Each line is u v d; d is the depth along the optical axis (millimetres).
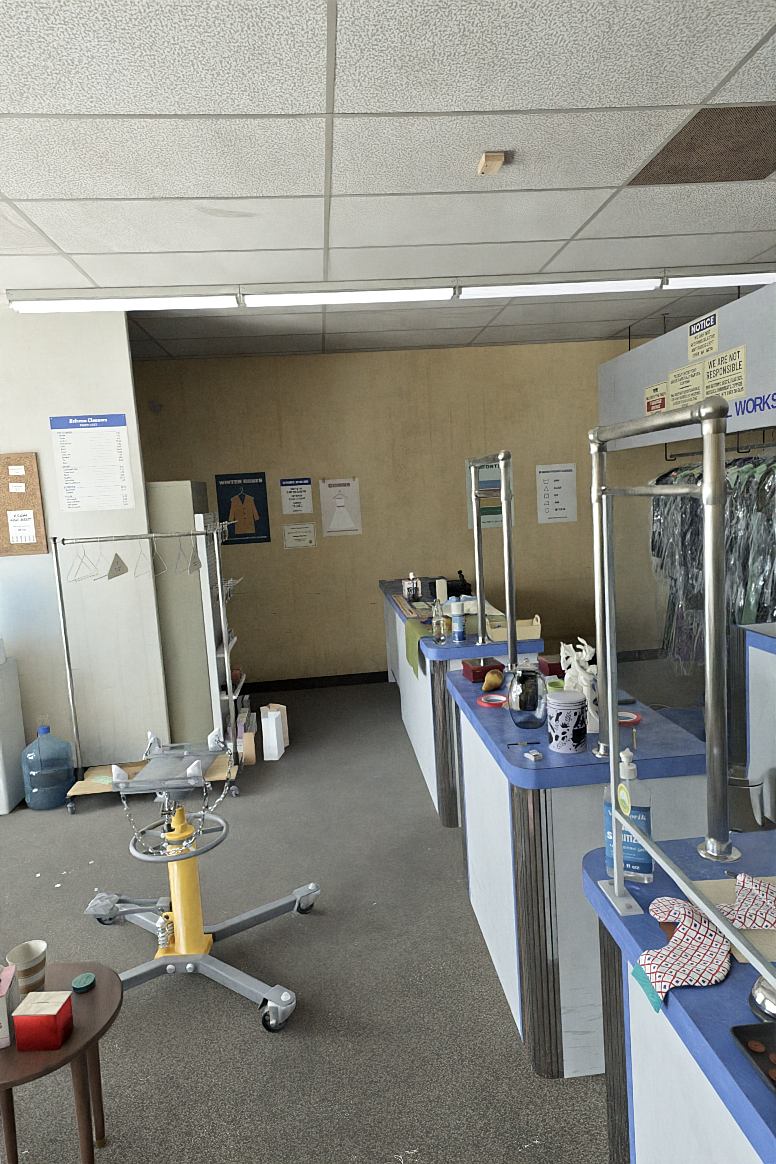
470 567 6397
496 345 6182
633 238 3677
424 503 6293
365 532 6271
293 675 6351
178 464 6055
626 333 6062
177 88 2121
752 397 4147
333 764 4549
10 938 2935
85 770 4513
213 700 4615
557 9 1883
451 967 2571
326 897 3060
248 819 3848
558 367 6275
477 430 6267
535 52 2055
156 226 3124
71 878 3367
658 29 1998
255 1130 1978
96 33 1868
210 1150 1931
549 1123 1944
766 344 3994
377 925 2842
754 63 2201
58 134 2343
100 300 3939
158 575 4493
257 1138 1954
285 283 4017
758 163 2905
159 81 2083
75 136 2359
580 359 6286
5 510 4287
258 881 3222
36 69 2005
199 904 2620
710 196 3200
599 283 4188
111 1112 2072
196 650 4568
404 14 1860
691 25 1994
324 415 6126
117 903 2679
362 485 6223
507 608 2943
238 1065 2201
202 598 4536
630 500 6471
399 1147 1900
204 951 2606
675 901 1296
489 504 6349
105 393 4279
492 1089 2057
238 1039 2303
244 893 3133
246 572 6210
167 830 2455
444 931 2778
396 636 5699
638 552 6533
